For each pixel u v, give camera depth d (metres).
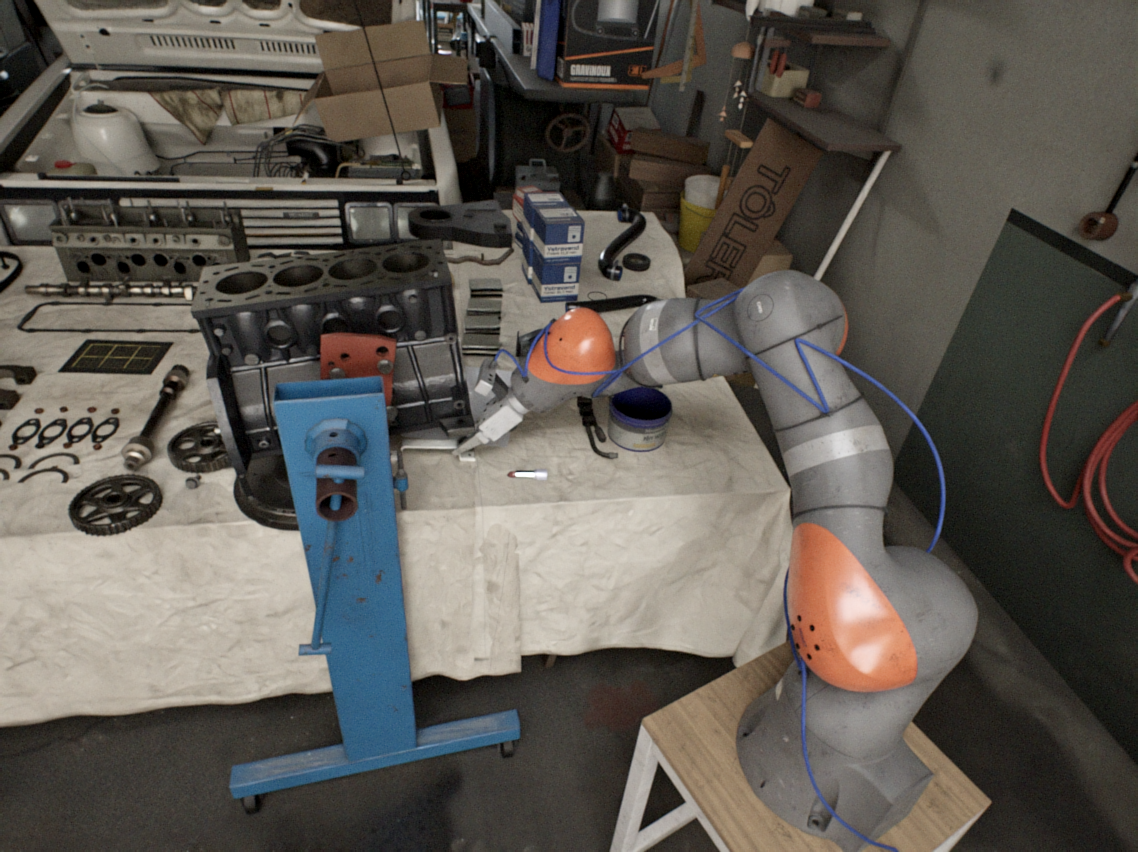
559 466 1.421
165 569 1.261
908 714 0.982
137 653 1.374
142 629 1.334
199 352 1.626
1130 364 1.823
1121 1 1.789
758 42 2.761
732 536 1.480
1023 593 2.191
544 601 1.492
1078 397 1.966
